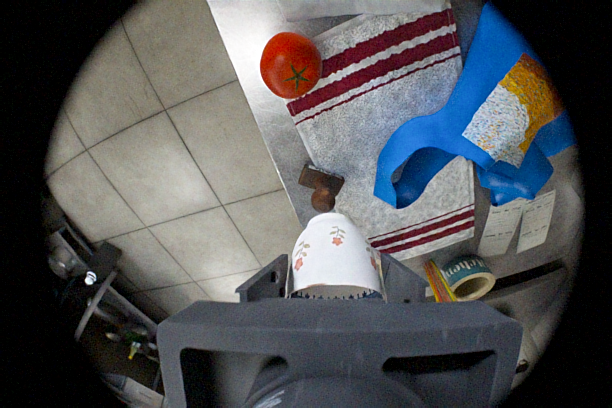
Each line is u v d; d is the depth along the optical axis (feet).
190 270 5.802
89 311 4.627
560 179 1.175
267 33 0.804
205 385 0.234
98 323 6.452
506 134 0.700
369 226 1.330
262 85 0.910
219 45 3.068
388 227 1.337
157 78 3.267
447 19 0.759
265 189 4.460
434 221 1.318
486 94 0.724
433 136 0.883
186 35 2.960
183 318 0.208
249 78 0.893
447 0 0.718
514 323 0.174
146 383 7.348
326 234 0.517
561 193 1.234
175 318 0.207
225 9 0.749
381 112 0.967
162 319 7.283
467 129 0.778
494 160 0.743
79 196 4.439
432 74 0.877
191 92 3.421
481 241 1.435
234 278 5.992
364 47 0.825
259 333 0.192
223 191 4.468
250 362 0.237
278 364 0.216
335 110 0.961
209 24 2.902
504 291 1.763
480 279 1.555
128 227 4.956
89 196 4.448
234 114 3.646
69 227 4.721
